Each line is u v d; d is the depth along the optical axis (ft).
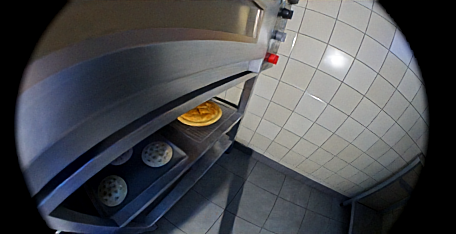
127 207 0.943
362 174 1.824
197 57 0.465
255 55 0.950
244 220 2.232
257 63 1.263
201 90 0.973
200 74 0.753
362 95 1.294
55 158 0.209
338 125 1.821
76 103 0.182
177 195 1.964
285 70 1.897
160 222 1.921
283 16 0.938
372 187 1.696
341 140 1.903
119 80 0.263
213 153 2.812
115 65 0.229
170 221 1.991
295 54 1.640
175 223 1.980
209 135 1.961
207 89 0.999
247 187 2.895
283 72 1.941
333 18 0.926
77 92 0.174
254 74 1.705
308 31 1.290
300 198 2.699
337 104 1.661
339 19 0.878
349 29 0.882
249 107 2.761
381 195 1.509
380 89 1.018
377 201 1.634
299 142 2.527
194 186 2.741
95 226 0.448
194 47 0.417
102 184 0.976
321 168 2.507
